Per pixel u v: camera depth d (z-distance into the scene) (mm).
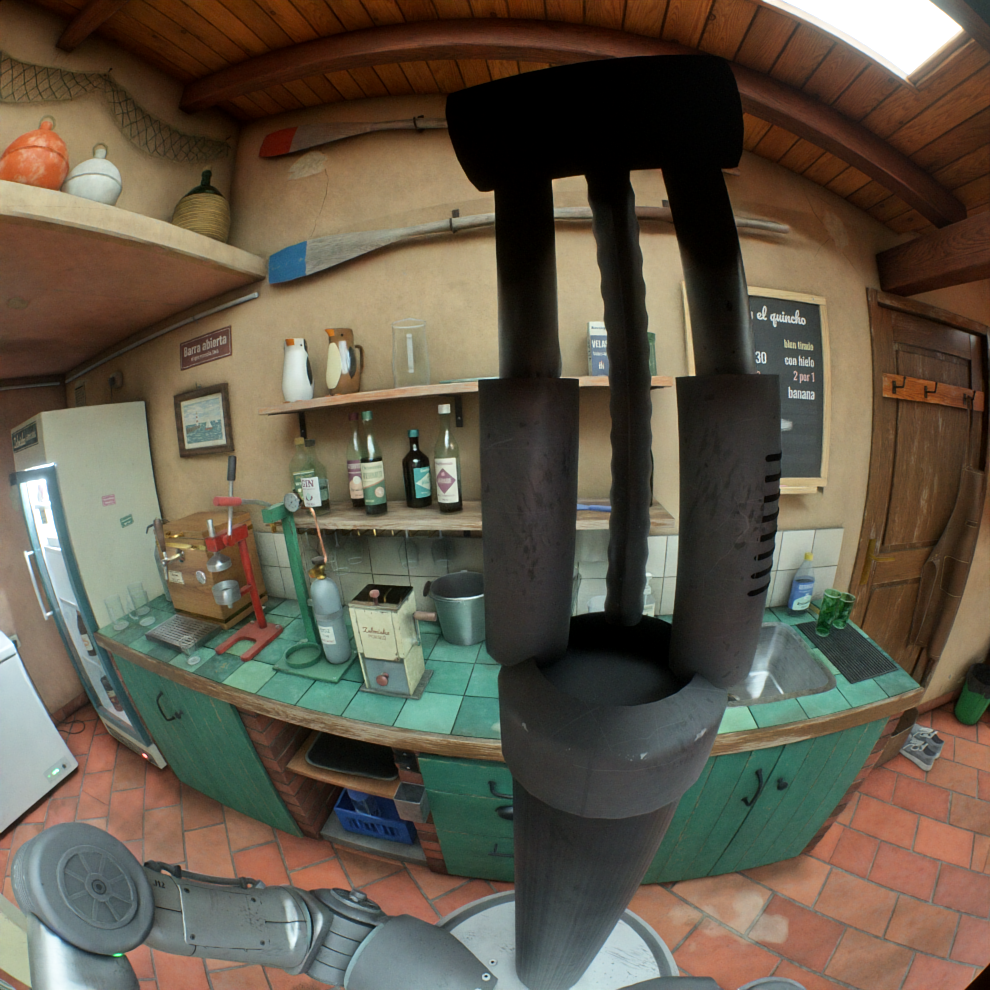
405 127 1027
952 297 767
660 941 182
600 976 143
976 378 827
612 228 78
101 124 516
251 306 1333
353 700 973
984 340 751
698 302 64
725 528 67
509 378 75
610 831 72
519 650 91
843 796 734
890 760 1015
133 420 1460
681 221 61
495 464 82
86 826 100
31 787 781
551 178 71
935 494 1009
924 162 402
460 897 985
